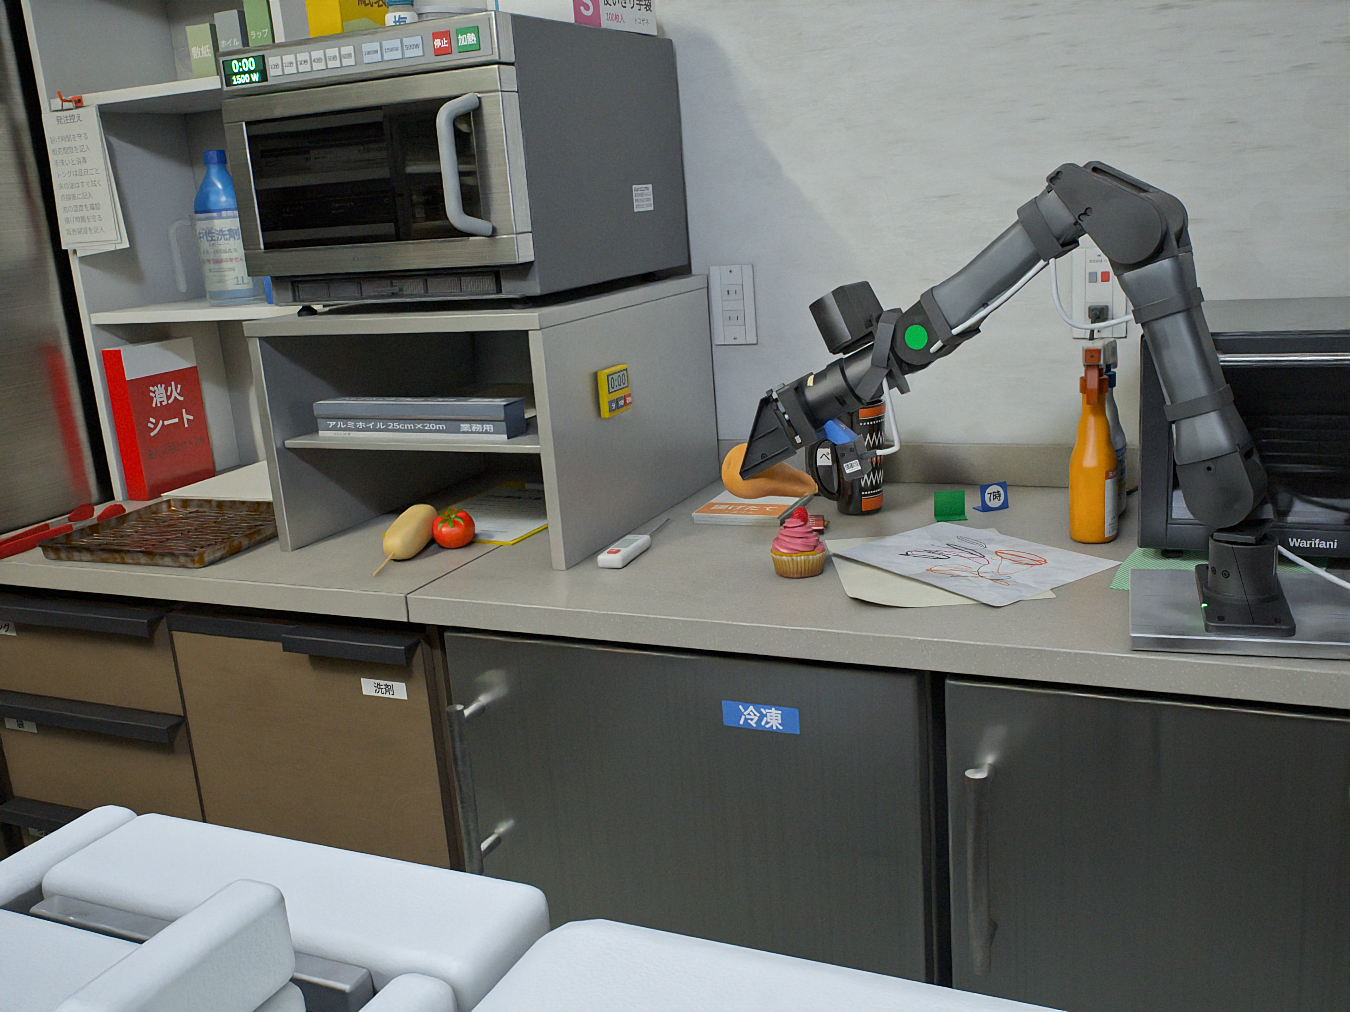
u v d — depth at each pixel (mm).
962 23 1702
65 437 2109
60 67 2032
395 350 1953
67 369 2107
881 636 1278
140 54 2173
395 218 1560
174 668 1785
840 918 1419
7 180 1996
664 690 1441
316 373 1794
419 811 1656
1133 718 1222
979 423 1830
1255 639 1145
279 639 1680
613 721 1481
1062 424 1781
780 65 1819
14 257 2012
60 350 2094
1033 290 1751
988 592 1374
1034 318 1760
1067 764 1261
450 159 1444
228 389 2381
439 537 1697
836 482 1726
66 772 1947
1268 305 1530
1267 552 1197
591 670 1476
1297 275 1611
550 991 190
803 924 1442
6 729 1983
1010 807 1299
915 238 1801
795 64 1810
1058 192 1207
